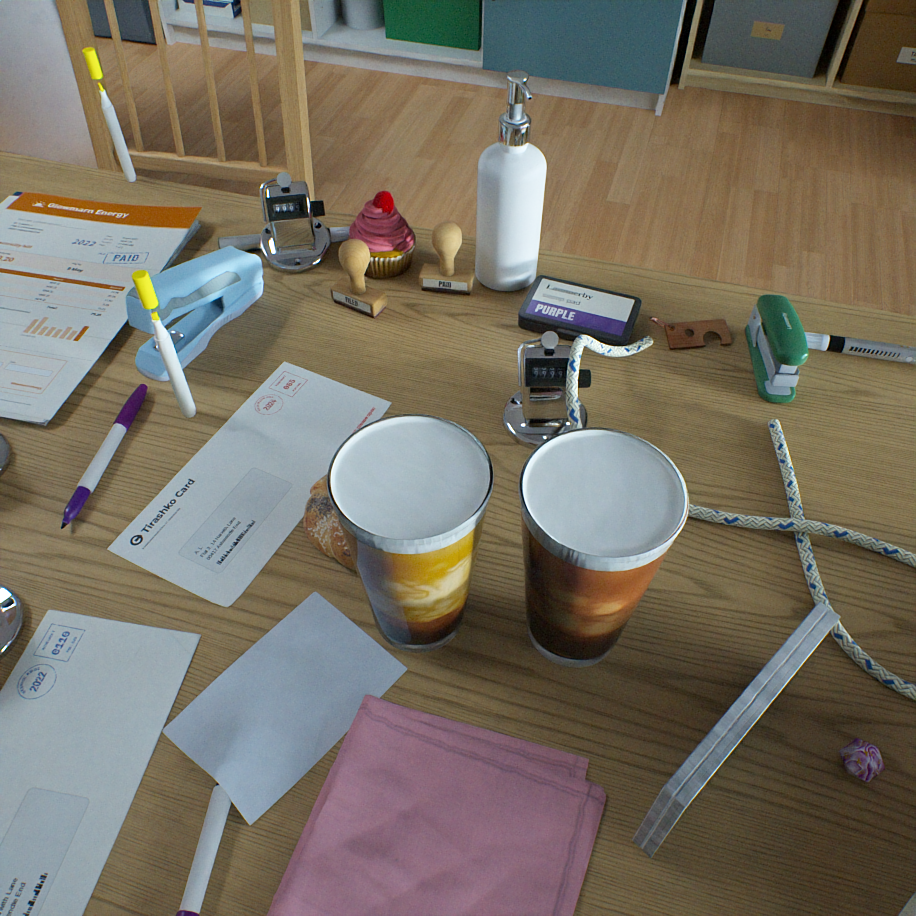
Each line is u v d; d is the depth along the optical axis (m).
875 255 2.048
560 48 2.442
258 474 0.619
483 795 0.461
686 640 0.530
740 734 0.398
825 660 0.522
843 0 2.550
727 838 0.451
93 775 0.471
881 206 2.194
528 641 0.530
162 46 1.180
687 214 2.165
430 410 0.666
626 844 0.449
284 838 0.450
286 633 0.532
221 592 0.551
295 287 0.771
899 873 0.440
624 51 2.394
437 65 2.645
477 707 0.500
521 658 0.522
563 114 2.524
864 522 0.593
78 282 0.761
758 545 0.580
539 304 0.730
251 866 0.441
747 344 0.717
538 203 0.708
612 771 0.475
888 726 0.493
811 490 0.613
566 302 0.733
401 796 0.461
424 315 0.745
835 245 2.076
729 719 0.403
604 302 0.733
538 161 0.684
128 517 0.594
